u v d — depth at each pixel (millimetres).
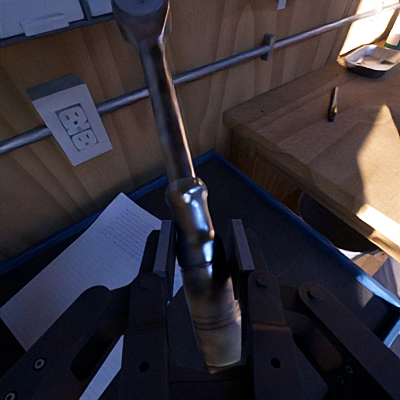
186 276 114
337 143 476
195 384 60
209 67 436
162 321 74
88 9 178
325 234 1073
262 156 616
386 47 784
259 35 483
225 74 496
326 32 616
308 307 78
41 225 452
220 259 116
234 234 112
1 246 426
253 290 84
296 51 591
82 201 479
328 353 83
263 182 1027
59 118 315
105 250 403
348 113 544
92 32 305
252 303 80
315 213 1009
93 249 405
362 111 548
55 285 367
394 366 63
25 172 368
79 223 422
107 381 288
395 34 744
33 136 323
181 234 119
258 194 466
